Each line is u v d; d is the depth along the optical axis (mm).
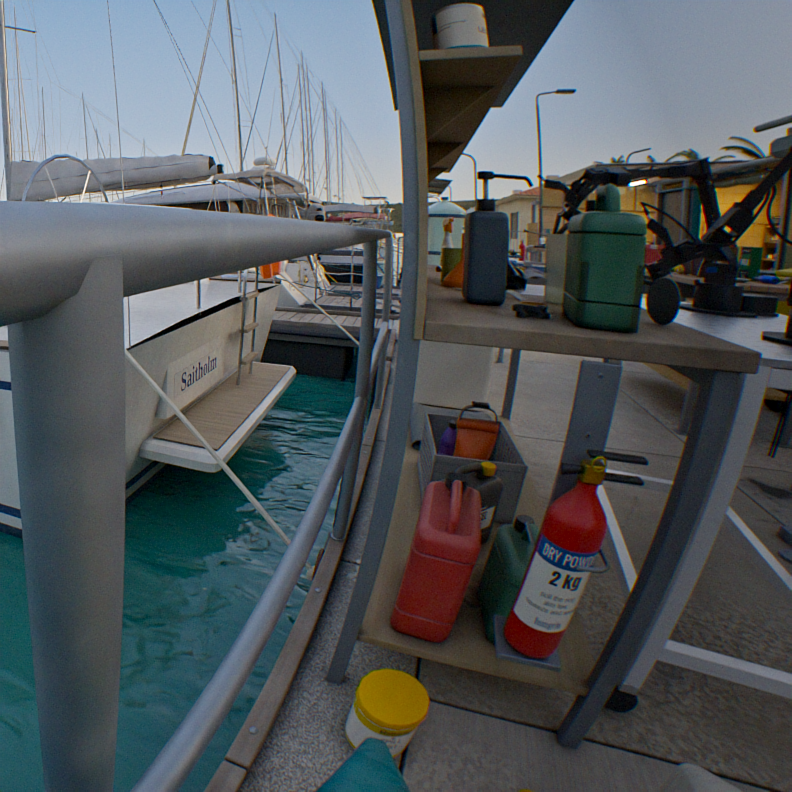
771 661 460
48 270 139
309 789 659
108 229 164
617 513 1129
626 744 482
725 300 672
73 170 10031
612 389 491
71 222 150
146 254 180
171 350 2584
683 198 2670
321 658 981
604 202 562
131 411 2417
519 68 1155
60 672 189
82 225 154
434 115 752
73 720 193
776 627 513
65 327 156
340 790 304
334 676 897
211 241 227
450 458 1179
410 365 741
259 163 11334
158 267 191
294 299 6410
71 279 150
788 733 341
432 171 1733
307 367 5022
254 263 304
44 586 181
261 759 752
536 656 517
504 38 978
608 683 495
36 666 201
